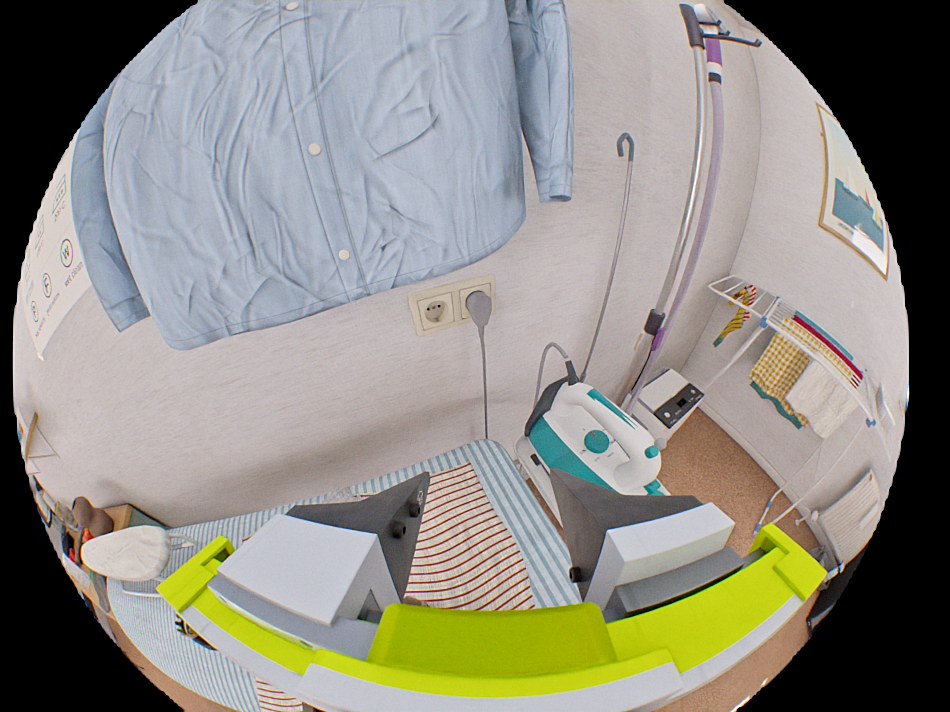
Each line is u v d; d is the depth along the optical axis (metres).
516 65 0.165
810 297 0.476
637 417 0.826
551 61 0.129
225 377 0.302
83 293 0.103
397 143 0.165
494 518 0.298
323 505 0.071
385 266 0.230
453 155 0.178
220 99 0.075
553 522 0.962
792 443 0.643
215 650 0.101
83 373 0.138
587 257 0.449
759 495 0.727
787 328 0.488
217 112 0.081
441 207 0.208
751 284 0.745
